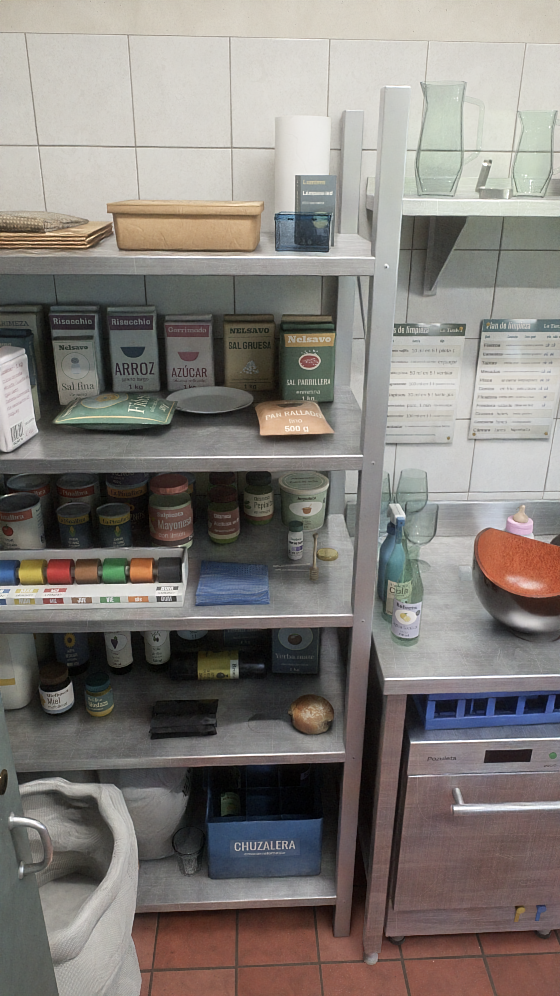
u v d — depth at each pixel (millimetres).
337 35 1451
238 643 1911
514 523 1659
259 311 1670
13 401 1267
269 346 1608
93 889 1678
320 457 1283
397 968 1762
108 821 1475
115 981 1351
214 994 1702
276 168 1424
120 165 1528
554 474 1882
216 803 1955
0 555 1499
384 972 1753
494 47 1472
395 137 1074
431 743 1470
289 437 1369
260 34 1444
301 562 1615
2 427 1256
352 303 1623
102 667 1835
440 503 1869
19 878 931
